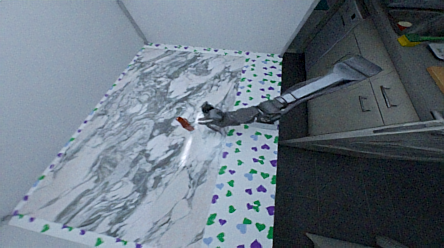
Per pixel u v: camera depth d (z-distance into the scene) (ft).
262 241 1.482
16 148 1.569
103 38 2.215
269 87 2.479
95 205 1.670
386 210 3.558
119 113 2.284
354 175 3.964
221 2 2.061
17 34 1.379
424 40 2.386
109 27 2.266
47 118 1.773
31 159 1.719
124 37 2.589
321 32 5.032
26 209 1.668
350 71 1.031
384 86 2.456
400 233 3.336
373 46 2.868
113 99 2.425
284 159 4.220
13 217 1.639
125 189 1.745
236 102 2.342
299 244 3.285
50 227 1.585
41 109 1.695
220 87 2.496
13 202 1.656
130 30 2.681
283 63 6.195
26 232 1.537
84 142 2.057
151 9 2.357
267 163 1.861
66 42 1.771
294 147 4.388
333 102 3.580
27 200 1.713
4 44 1.319
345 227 3.415
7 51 1.346
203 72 2.684
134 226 1.564
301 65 6.109
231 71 2.679
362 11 3.459
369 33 3.045
